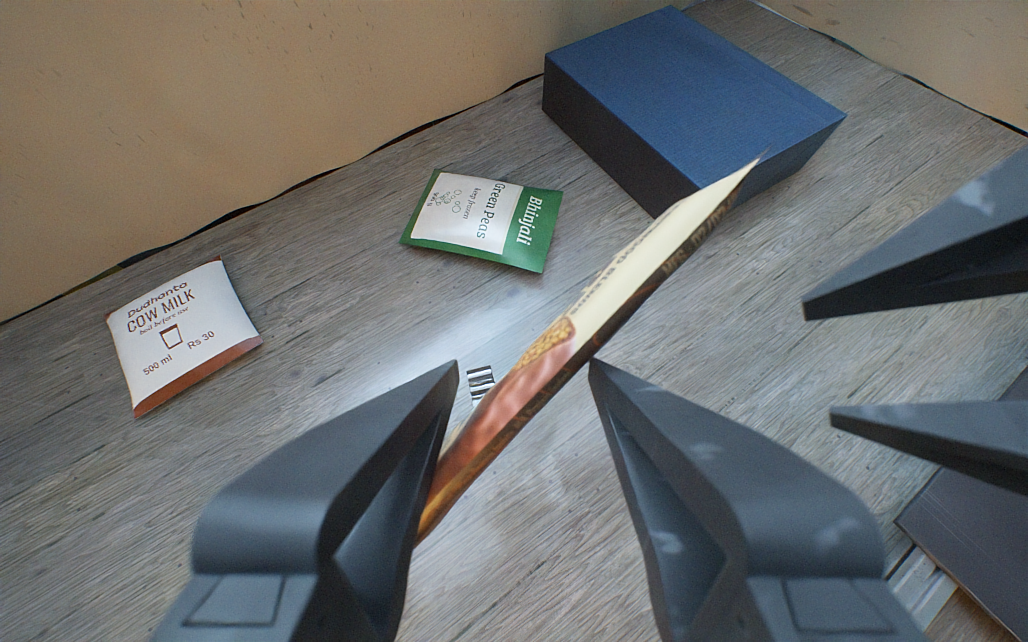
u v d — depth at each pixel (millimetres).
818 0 691
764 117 472
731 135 459
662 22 576
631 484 93
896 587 305
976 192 67
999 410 55
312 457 66
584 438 391
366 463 65
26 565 351
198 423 407
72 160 398
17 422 412
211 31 389
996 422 55
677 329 444
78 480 384
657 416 80
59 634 327
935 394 403
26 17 319
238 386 425
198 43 389
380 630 77
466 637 320
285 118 491
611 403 104
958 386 406
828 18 696
